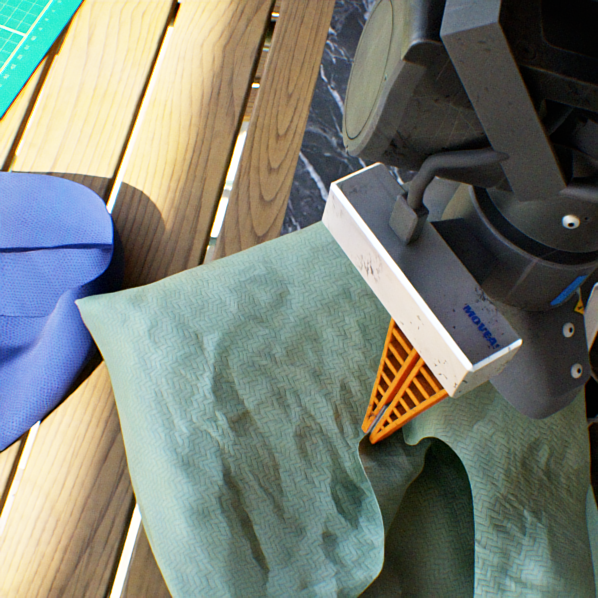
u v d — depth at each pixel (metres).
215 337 0.520
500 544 0.452
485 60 0.274
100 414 0.587
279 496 0.501
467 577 0.523
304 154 0.683
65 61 0.710
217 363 0.514
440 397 0.443
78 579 0.542
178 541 0.472
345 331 0.541
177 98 0.701
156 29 0.729
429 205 0.401
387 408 0.489
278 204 0.664
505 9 0.268
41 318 0.607
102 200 0.620
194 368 0.513
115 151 0.676
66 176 0.664
